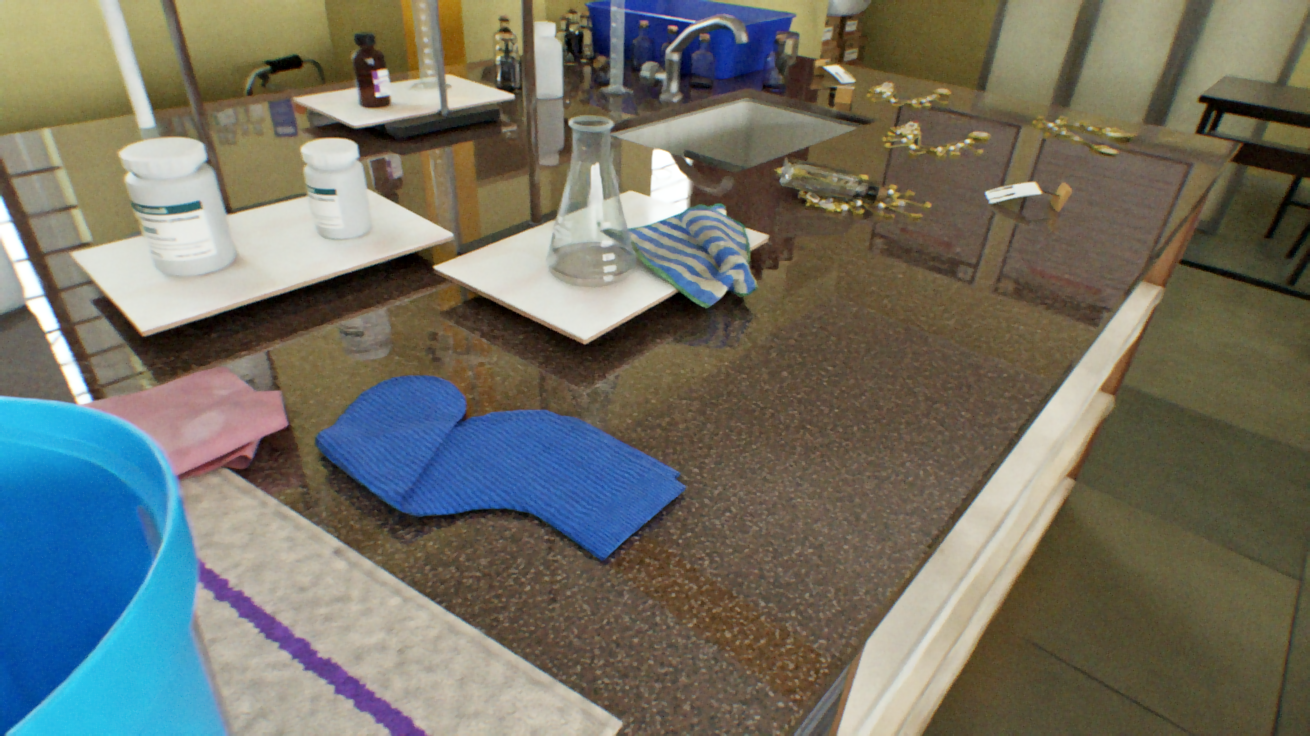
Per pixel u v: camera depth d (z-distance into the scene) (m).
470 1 3.409
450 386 0.596
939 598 0.816
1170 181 1.157
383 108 1.195
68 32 1.960
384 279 0.763
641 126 1.348
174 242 0.665
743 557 0.470
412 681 0.383
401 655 0.395
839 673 0.419
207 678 0.218
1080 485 1.922
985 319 0.749
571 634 0.416
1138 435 2.115
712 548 0.475
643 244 0.782
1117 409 2.219
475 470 0.515
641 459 0.538
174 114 1.220
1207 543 1.765
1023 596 1.607
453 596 0.434
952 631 1.108
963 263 0.861
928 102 1.522
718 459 0.548
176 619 0.182
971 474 0.547
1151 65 3.361
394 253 0.753
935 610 0.803
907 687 1.027
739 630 0.423
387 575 0.440
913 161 1.180
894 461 0.555
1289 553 1.748
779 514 0.503
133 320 0.619
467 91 1.310
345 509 0.489
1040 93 3.701
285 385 0.601
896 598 0.464
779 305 0.754
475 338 0.675
